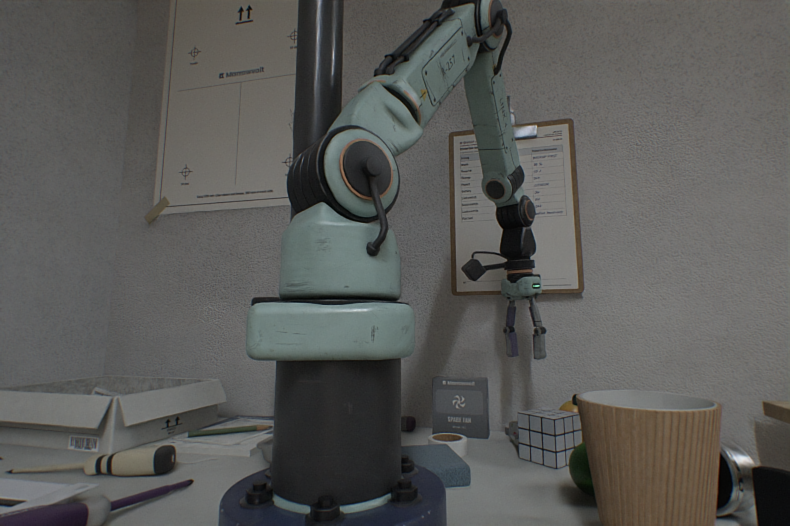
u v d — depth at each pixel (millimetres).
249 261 929
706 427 307
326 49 478
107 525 382
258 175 951
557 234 772
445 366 804
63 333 892
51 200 878
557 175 787
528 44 854
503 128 588
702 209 742
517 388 770
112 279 1005
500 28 512
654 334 732
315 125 463
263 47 995
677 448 304
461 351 801
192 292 951
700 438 306
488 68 537
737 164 740
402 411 811
